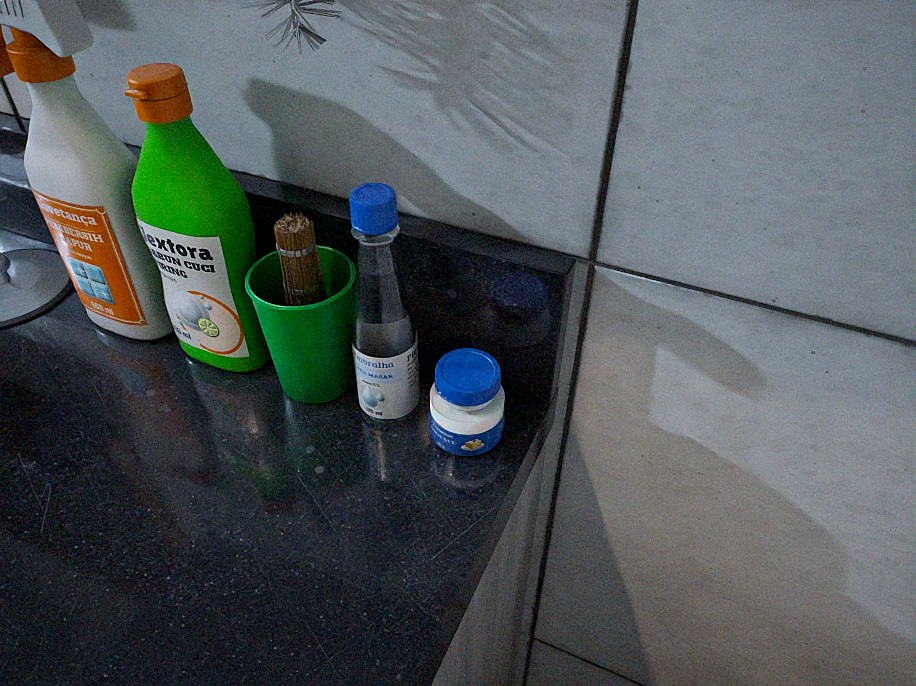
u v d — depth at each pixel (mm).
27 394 512
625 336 468
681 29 340
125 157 476
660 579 613
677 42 344
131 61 504
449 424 452
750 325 423
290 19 391
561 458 573
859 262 372
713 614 612
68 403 506
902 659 545
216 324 496
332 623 384
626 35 354
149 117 410
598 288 454
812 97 334
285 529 428
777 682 633
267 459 468
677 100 361
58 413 499
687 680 694
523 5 365
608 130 386
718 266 408
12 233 670
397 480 456
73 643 376
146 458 469
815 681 608
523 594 700
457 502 443
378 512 438
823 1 309
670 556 588
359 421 494
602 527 603
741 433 477
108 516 435
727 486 512
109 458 469
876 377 409
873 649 552
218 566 410
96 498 445
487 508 440
